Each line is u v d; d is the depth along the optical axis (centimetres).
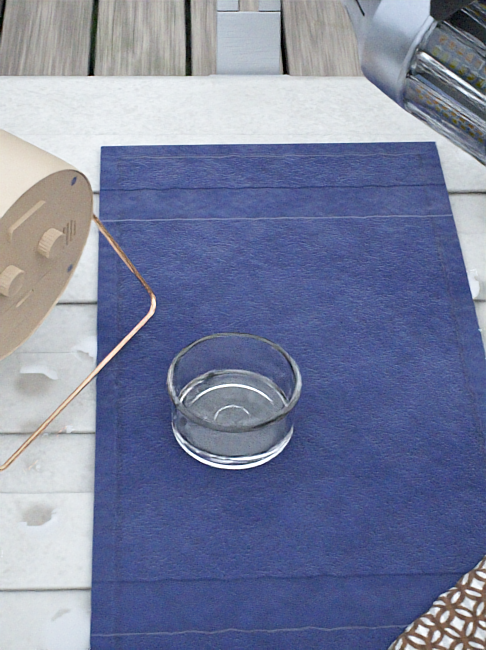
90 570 58.6
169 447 63.0
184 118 81.0
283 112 81.7
